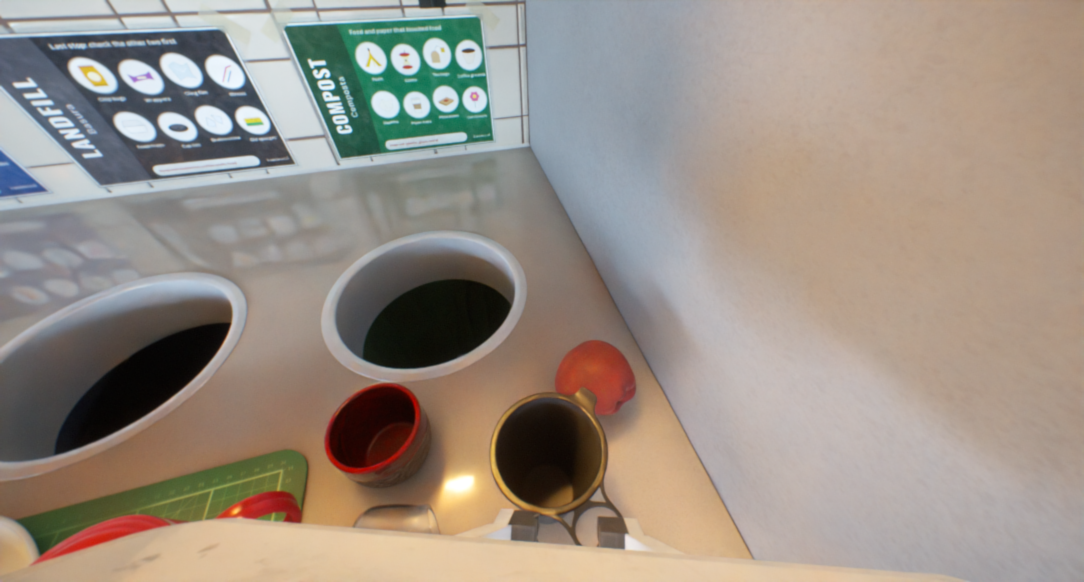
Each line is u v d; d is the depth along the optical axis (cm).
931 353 13.5
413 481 29.8
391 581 7.1
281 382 35.7
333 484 29.6
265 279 45.1
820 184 16.3
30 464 30.1
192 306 48.0
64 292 43.1
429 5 51.4
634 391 31.5
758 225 20.2
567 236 51.8
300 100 55.2
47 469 29.9
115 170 54.6
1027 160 10.3
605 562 8.1
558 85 47.9
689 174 25.2
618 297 42.3
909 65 12.5
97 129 50.7
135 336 46.7
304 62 52.0
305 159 61.3
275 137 57.5
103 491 29.0
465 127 64.8
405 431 32.2
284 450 31.1
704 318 26.8
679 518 28.4
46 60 44.7
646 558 8.4
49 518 27.4
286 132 57.7
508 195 58.7
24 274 45.0
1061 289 10.2
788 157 17.6
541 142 62.2
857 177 14.8
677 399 33.3
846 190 15.3
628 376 30.3
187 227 51.8
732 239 22.4
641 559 8.3
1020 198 10.6
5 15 41.5
